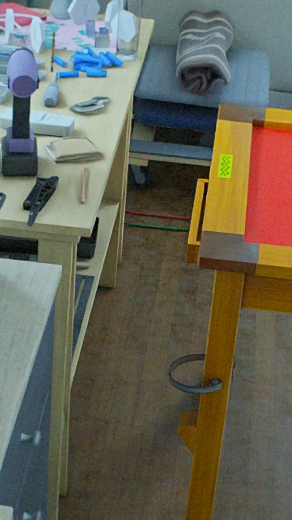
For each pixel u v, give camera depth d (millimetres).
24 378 1932
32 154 2454
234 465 2942
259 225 2423
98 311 3503
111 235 3550
